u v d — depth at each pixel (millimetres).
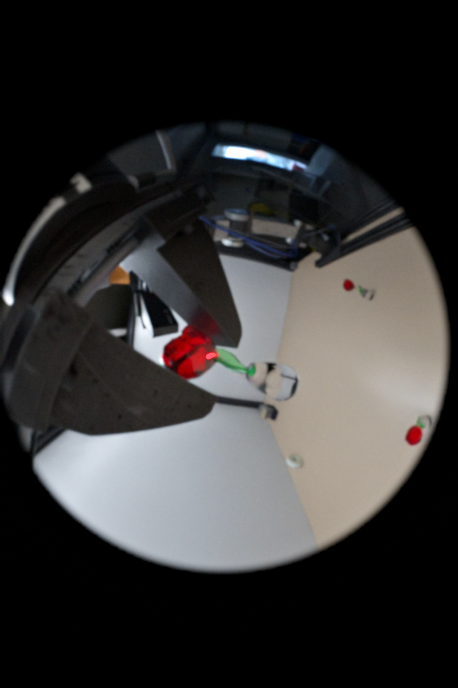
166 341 904
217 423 727
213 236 291
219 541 163
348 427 268
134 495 246
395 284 173
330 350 427
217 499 309
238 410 889
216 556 114
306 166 1307
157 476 347
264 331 891
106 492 210
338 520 123
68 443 288
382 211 128
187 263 55
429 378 86
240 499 315
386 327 210
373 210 154
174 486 328
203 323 81
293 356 695
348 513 116
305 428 455
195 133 740
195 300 63
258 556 111
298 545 122
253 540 166
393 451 114
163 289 64
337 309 408
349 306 348
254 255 775
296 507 266
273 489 355
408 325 147
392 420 149
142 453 422
